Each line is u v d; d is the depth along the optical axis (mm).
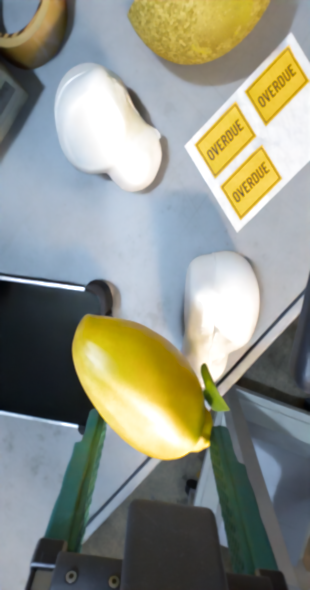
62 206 422
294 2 380
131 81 402
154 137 366
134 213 415
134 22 325
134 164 360
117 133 343
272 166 394
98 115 332
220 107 396
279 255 404
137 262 420
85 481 177
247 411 1114
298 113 388
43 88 412
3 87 368
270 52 386
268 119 390
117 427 209
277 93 387
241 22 292
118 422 205
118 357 195
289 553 1036
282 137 392
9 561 471
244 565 150
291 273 404
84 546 1449
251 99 390
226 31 294
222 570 105
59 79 410
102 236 421
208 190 405
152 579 99
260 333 414
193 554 108
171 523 117
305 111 387
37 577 129
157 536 111
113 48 401
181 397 211
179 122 402
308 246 400
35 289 397
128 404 198
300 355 105
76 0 400
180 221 411
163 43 316
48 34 378
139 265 420
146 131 359
